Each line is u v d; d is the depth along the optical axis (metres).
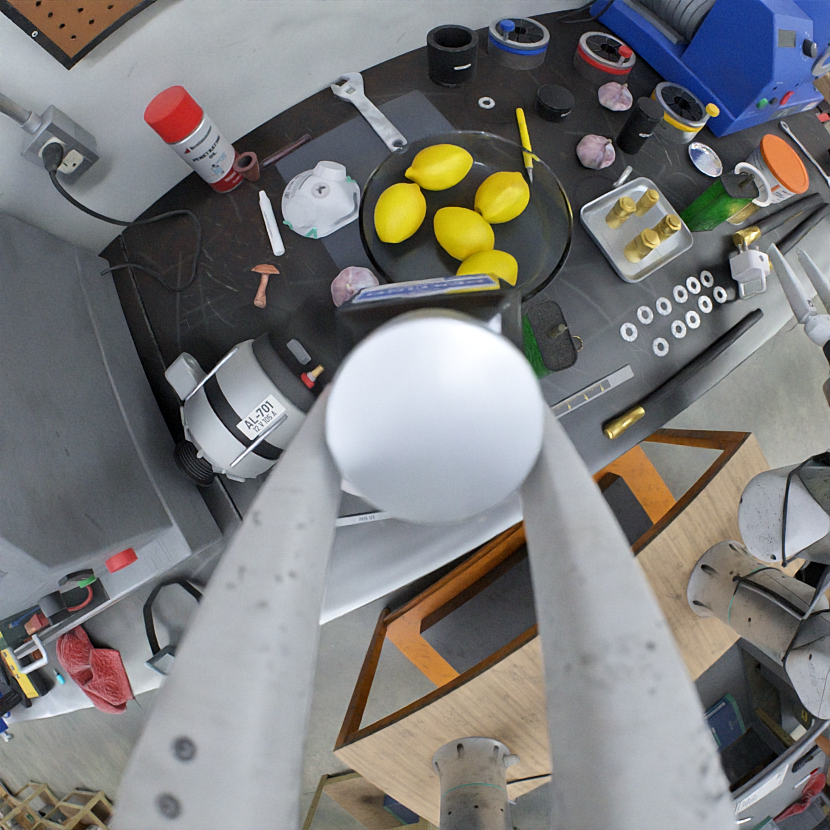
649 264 0.489
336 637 1.431
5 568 0.208
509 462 0.076
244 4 0.297
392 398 0.073
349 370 0.072
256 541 0.062
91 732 1.540
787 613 0.370
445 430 0.075
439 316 0.069
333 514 0.086
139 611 0.540
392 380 0.072
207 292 0.531
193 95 0.399
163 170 0.496
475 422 0.074
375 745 0.657
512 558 1.207
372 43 0.471
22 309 0.306
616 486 1.127
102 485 0.345
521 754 0.639
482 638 1.150
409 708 0.681
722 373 0.486
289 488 0.071
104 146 0.374
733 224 0.482
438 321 0.069
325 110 0.522
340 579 0.518
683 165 0.487
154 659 0.485
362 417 0.074
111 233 0.535
